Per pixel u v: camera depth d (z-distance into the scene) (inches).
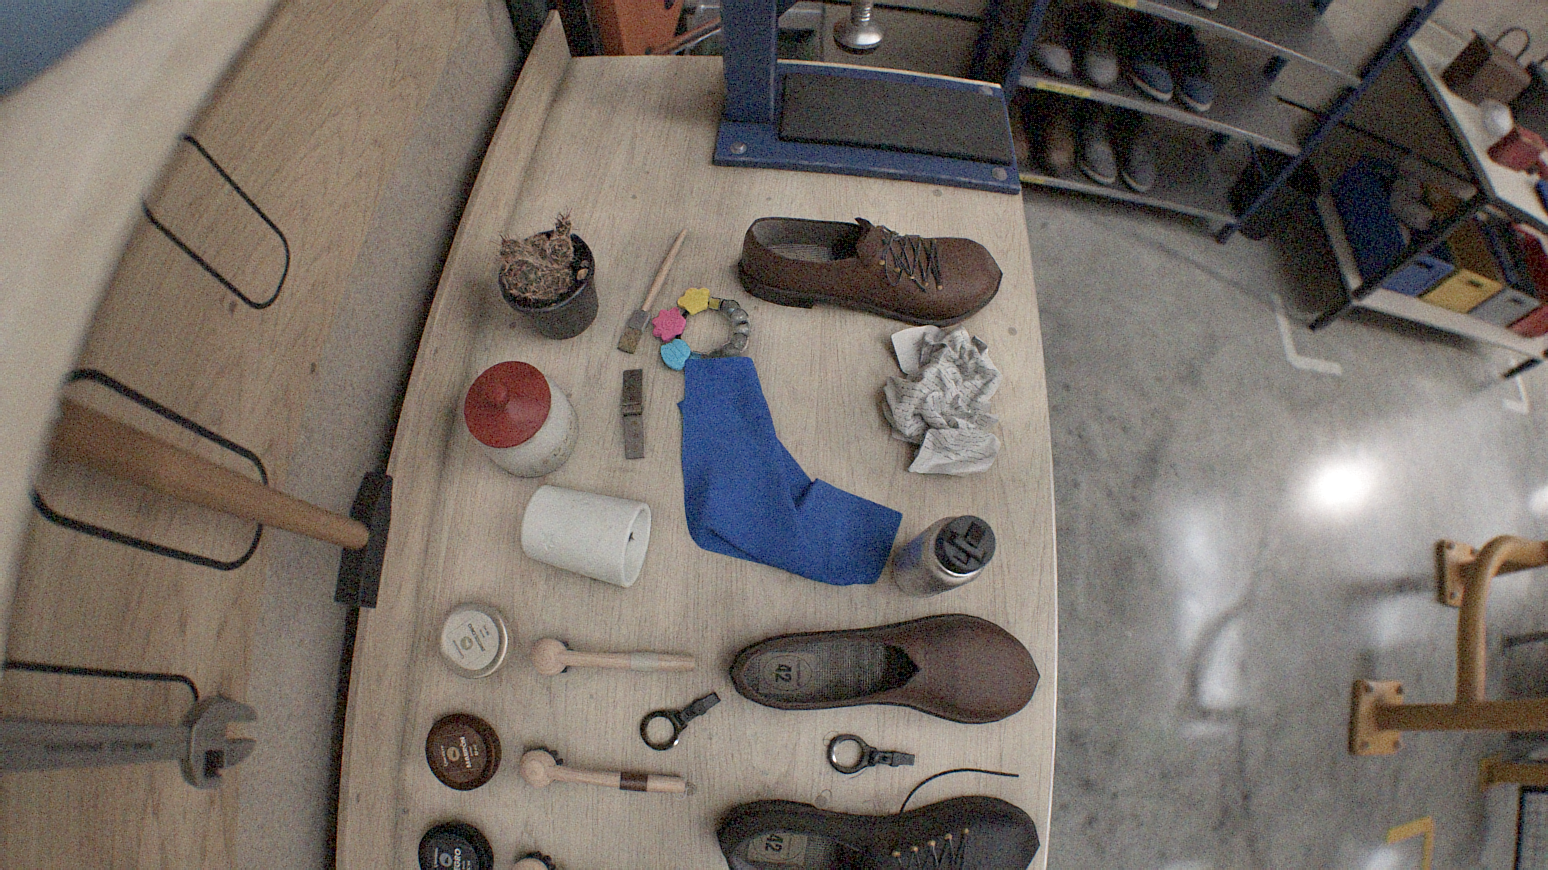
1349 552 59.60
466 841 19.46
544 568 24.01
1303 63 44.72
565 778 20.23
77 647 8.29
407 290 24.55
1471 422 66.00
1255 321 69.70
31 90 3.40
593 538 21.43
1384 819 48.39
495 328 27.44
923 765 21.78
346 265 17.66
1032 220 73.21
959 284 26.48
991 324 27.86
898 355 26.69
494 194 27.22
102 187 3.13
